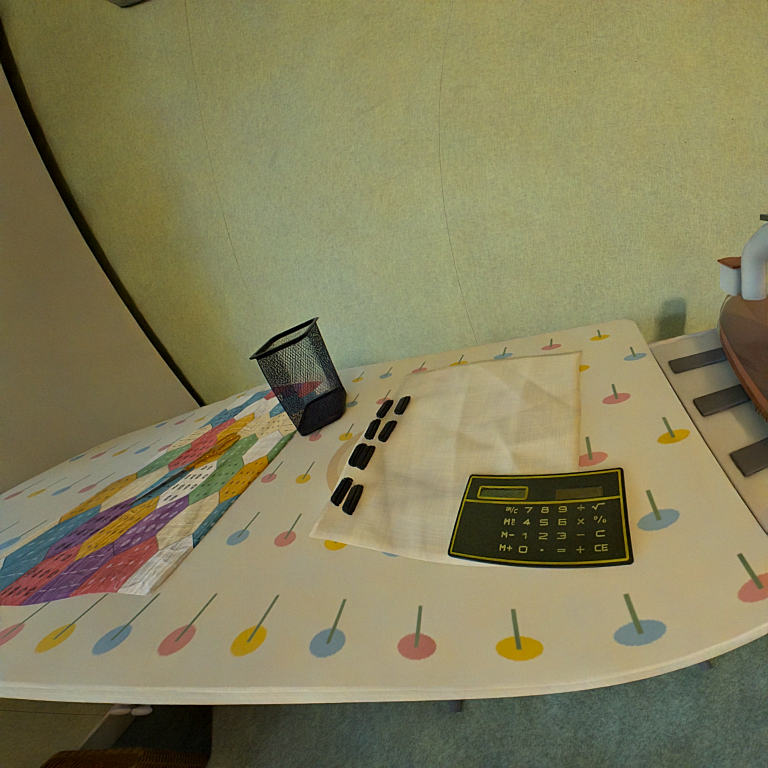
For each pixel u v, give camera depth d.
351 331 0.255
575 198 0.367
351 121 0.173
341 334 0.244
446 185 0.285
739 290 0.318
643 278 0.444
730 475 0.182
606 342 0.322
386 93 0.191
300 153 0.132
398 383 0.217
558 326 0.411
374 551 0.058
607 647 0.062
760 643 0.419
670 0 0.309
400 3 0.134
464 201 0.303
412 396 0.202
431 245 0.298
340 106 0.151
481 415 0.198
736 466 0.189
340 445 0.113
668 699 0.258
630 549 0.112
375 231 0.248
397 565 0.060
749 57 0.389
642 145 0.379
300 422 0.093
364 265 0.250
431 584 0.061
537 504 0.130
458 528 0.100
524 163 0.323
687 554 0.113
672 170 0.408
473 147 0.286
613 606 0.083
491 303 0.359
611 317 0.442
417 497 0.108
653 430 0.199
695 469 0.166
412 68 0.198
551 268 0.382
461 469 0.143
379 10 0.120
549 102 0.309
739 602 0.087
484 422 0.190
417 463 0.134
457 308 0.338
